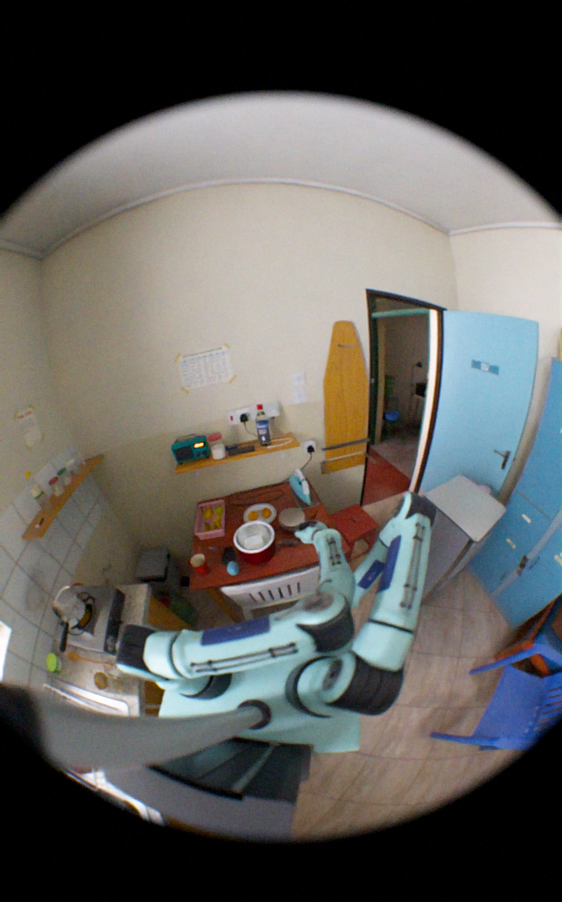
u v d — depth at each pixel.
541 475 0.614
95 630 0.456
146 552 1.503
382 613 0.289
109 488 1.259
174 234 0.596
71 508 0.886
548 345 0.461
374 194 0.514
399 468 2.759
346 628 0.282
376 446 3.359
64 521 0.798
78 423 0.978
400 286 0.989
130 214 0.400
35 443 0.645
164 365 0.999
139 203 0.360
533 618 0.544
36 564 0.495
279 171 0.383
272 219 0.661
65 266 0.420
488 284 0.692
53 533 0.684
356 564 1.670
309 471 1.590
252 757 0.131
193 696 0.287
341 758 0.378
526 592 0.625
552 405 0.465
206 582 0.919
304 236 0.753
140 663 0.234
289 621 0.296
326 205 0.620
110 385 0.949
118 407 1.029
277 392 1.241
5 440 0.422
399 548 0.380
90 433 1.038
